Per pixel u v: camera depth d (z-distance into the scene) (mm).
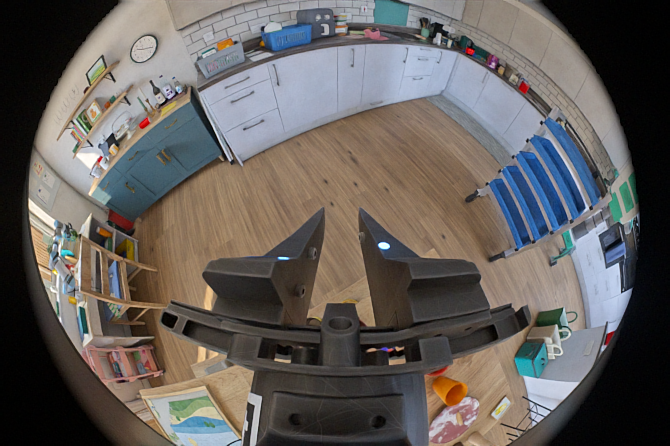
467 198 1358
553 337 612
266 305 61
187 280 1224
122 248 1233
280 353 65
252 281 52
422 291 50
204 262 1284
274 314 58
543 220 827
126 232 1343
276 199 1481
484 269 1188
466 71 1520
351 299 754
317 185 1520
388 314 70
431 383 364
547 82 672
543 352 578
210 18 614
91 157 683
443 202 1433
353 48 1090
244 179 1581
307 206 1446
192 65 918
